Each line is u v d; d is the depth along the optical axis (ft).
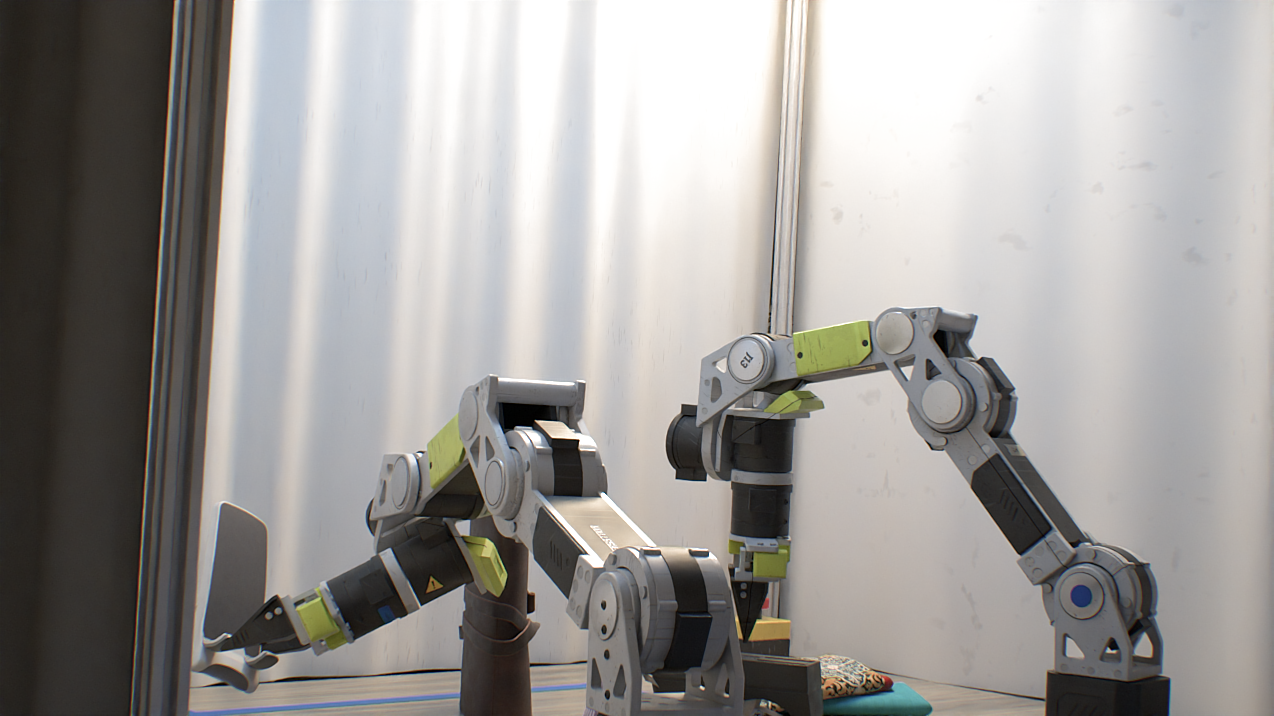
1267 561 5.603
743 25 7.164
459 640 6.214
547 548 3.803
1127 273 6.097
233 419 5.623
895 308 4.879
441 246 6.150
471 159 6.243
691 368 6.991
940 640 6.538
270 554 5.677
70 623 2.452
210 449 5.504
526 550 5.065
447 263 6.179
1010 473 4.671
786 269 7.190
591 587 3.558
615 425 6.695
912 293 6.793
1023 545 4.633
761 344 5.127
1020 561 4.616
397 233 5.988
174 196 2.445
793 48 7.233
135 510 2.421
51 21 2.673
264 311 5.694
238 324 5.633
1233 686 5.687
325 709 5.176
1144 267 6.049
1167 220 6.002
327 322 5.862
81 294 2.478
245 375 5.662
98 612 2.444
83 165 2.492
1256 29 5.804
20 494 2.638
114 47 2.486
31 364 2.645
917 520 6.680
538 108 6.450
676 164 6.959
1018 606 6.341
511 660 4.979
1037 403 6.348
